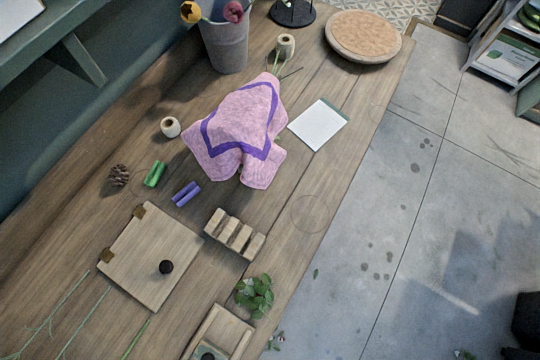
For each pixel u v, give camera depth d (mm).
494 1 1907
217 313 524
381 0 2366
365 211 1553
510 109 1881
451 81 1976
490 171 1667
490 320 1308
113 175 609
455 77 1995
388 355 1251
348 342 1277
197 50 785
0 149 459
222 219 581
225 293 552
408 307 1341
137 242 579
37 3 276
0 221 520
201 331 503
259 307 522
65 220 608
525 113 1836
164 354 503
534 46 1648
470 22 2067
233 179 656
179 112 735
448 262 1434
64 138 572
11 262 547
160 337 515
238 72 795
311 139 699
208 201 633
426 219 1534
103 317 527
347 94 767
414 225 1520
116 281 544
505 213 1550
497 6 1848
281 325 1309
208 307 541
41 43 279
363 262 1436
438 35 2190
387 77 797
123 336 514
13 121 458
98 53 547
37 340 504
